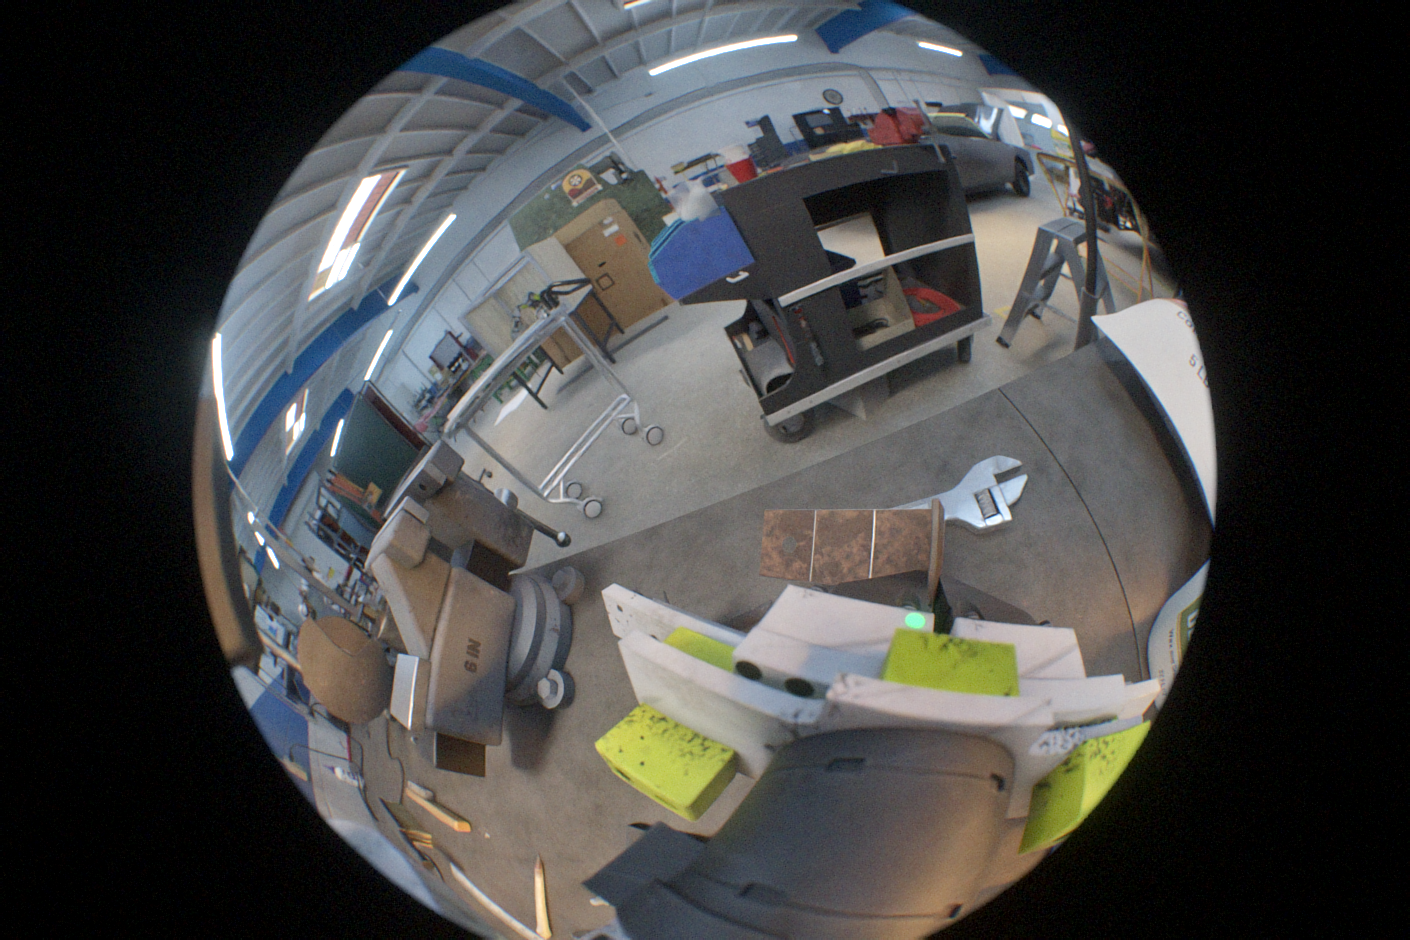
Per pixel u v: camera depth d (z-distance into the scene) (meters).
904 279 1.321
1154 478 0.073
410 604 0.194
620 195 3.351
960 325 0.959
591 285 3.350
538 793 0.193
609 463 2.066
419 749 0.147
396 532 0.179
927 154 0.493
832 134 3.760
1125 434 0.112
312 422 5.043
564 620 0.309
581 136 3.973
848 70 2.405
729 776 0.064
